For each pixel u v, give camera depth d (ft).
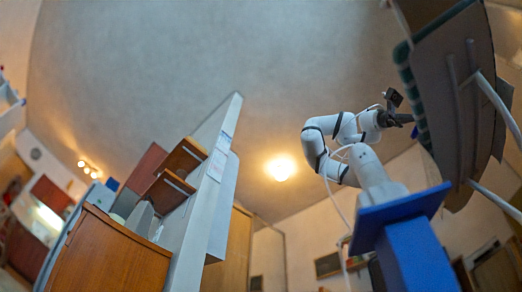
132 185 4.614
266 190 10.184
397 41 5.477
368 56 5.965
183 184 3.020
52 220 7.168
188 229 2.498
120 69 6.156
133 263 1.686
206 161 3.812
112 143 8.393
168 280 1.923
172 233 2.759
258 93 6.999
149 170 5.352
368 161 1.542
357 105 7.179
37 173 7.374
